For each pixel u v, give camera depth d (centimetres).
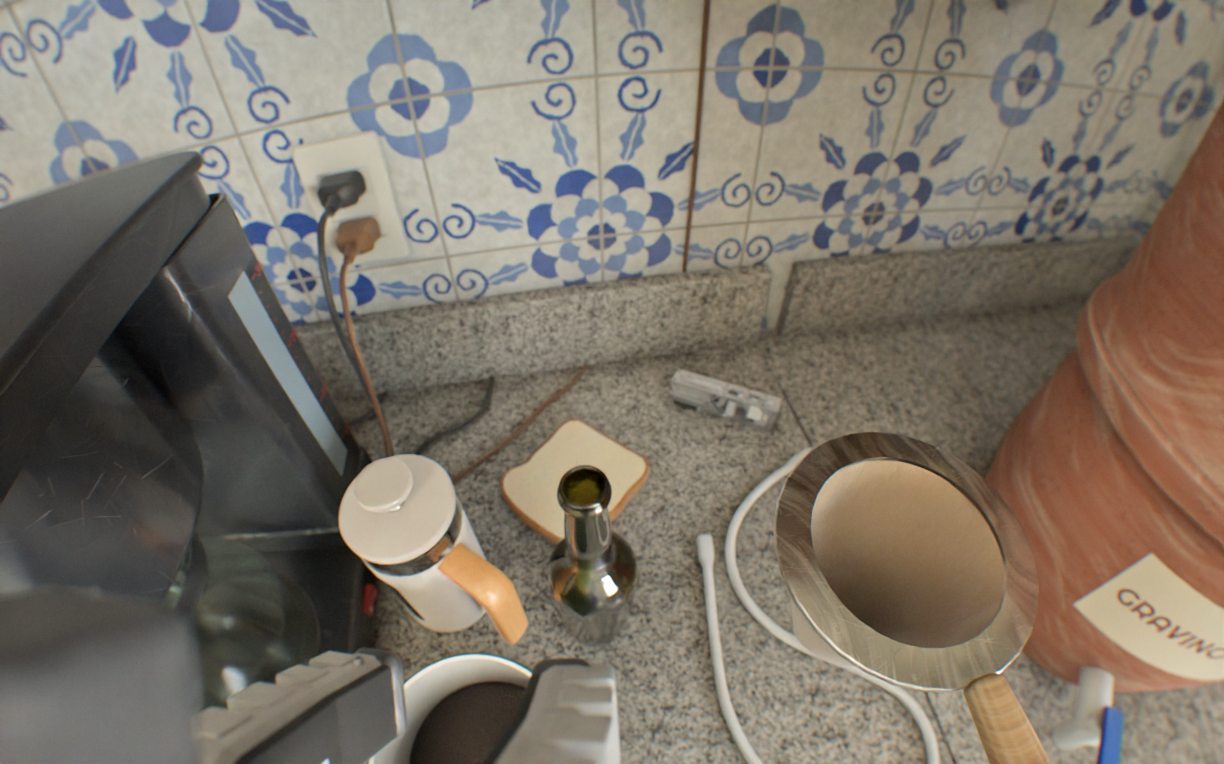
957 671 13.1
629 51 36.7
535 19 34.3
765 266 52.1
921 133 43.4
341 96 36.2
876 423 48.9
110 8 27.9
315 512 34.9
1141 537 20.7
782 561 16.5
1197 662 19.3
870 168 45.9
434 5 32.7
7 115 30.7
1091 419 24.4
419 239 46.2
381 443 51.5
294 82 34.8
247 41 32.0
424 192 43.0
